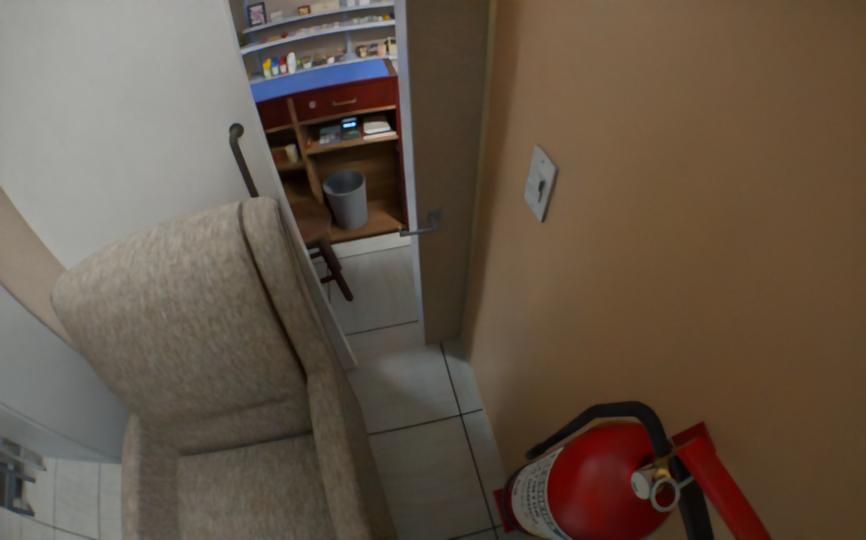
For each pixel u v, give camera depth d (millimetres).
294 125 1330
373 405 1414
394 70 1308
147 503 556
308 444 835
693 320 288
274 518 661
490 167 792
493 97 670
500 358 1025
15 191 401
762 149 172
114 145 484
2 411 478
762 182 181
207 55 443
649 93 276
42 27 217
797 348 165
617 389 443
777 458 174
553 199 539
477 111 743
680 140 257
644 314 368
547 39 416
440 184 894
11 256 538
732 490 149
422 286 1227
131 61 381
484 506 1150
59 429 730
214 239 553
